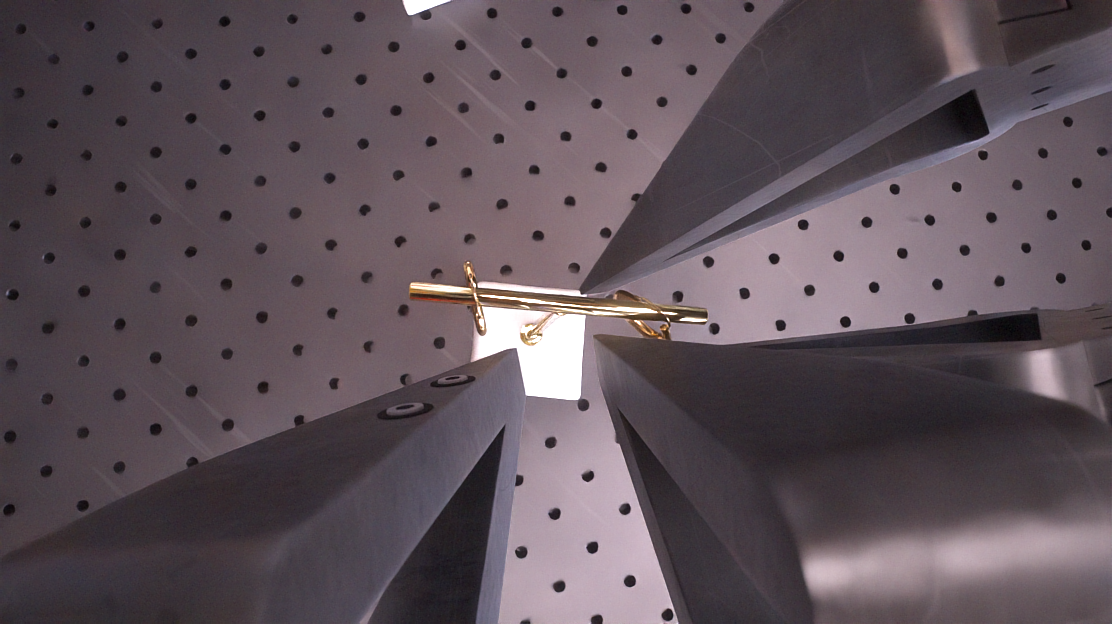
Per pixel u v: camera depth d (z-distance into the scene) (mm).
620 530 303
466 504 81
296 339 305
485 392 82
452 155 317
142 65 314
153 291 306
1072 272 327
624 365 76
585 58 326
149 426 297
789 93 75
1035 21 61
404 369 306
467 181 316
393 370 305
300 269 308
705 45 330
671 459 58
